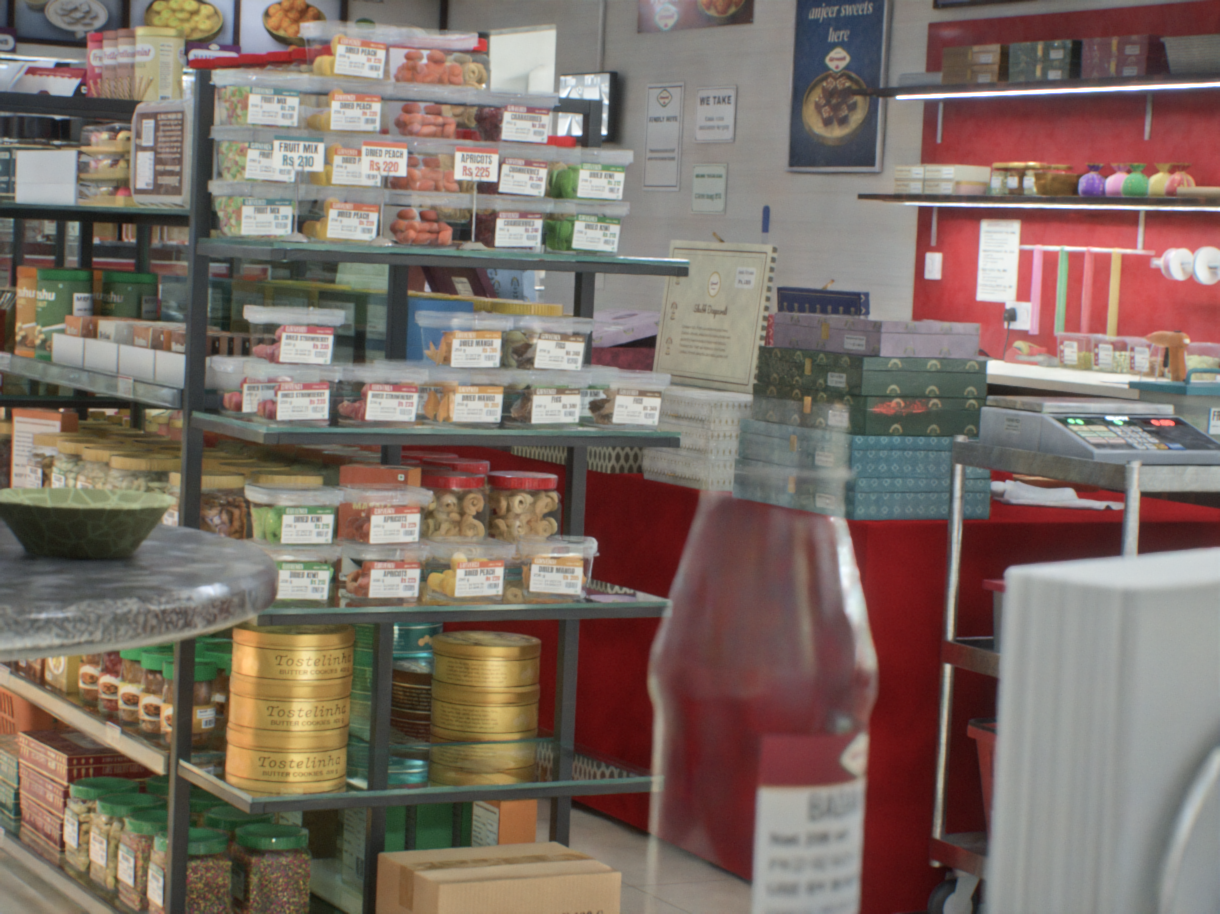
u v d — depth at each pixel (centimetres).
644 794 581.5
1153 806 67.6
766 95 1054.9
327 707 403.2
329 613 397.4
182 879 422.3
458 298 460.6
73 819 467.3
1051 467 480.6
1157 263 839.0
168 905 422.5
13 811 504.7
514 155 452.5
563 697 449.3
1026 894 68.6
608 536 596.5
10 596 151.8
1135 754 66.8
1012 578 68.6
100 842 455.1
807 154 1027.2
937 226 954.2
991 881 69.2
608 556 596.2
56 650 149.9
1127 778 66.7
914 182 931.8
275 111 405.1
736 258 624.7
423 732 675.7
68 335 479.3
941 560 519.2
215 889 431.1
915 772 518.4
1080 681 67.4
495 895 417.5
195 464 417.3
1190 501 746.6
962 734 522.1
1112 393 772.2
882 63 983.4
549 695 616.7
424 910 417.2
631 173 1146.5
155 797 460.6
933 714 519.2
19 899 505.9
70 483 471.7
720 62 1084.6
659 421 581.3
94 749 486.2
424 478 442.7
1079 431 482.3
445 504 441.9
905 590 515.8
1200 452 485.3
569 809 451.6
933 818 511.4
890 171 982.4
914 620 516.8
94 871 459.3
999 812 69.0
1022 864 68.6
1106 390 774.4
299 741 401.4
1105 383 784.0
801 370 537.2
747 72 1067.0
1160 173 832.5
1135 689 66.6
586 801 603.0
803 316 540.0
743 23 1068.8
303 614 395.3
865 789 512.9
